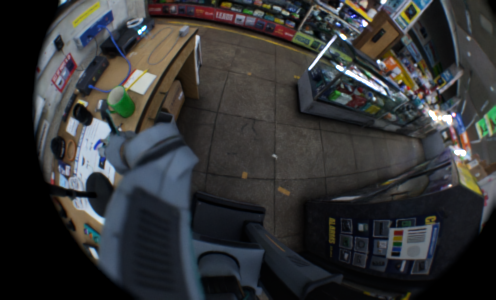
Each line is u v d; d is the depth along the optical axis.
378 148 1.984
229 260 0.248
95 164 0.159
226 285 0.115
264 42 2.195
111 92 0.232
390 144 2.236
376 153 1.896
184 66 0.879
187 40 0.570
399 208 0.366
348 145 1.721
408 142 2.791
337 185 1.345
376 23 0.762
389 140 2.287
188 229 0.067
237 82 1.556
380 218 0.433
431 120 2.004
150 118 0.392
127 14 0.386
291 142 1.425
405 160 2.271
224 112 1.313
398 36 0.802
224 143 1.165
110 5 0.201
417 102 1.487
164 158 0.102
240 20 2.021
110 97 0.230
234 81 1.547
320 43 2.426
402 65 4.646
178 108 1.072
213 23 2.018
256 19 2.022
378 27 0.788
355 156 1.672
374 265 0.254
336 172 1.432
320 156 1.467
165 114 0.811
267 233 0.523
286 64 2.079
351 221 0.590
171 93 0.889
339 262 0.457
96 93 0.245
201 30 1.813
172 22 1.685
